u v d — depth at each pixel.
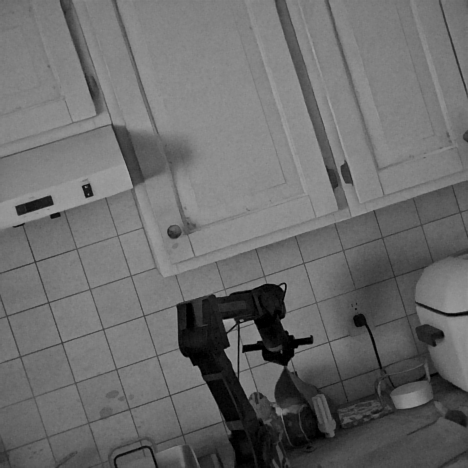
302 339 2.702
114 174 2.427
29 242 2.868
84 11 2.562
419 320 2.991
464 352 2.570
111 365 2.904
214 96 2.585
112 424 2.910
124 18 2.560
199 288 2.922
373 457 2.401
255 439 2.424
